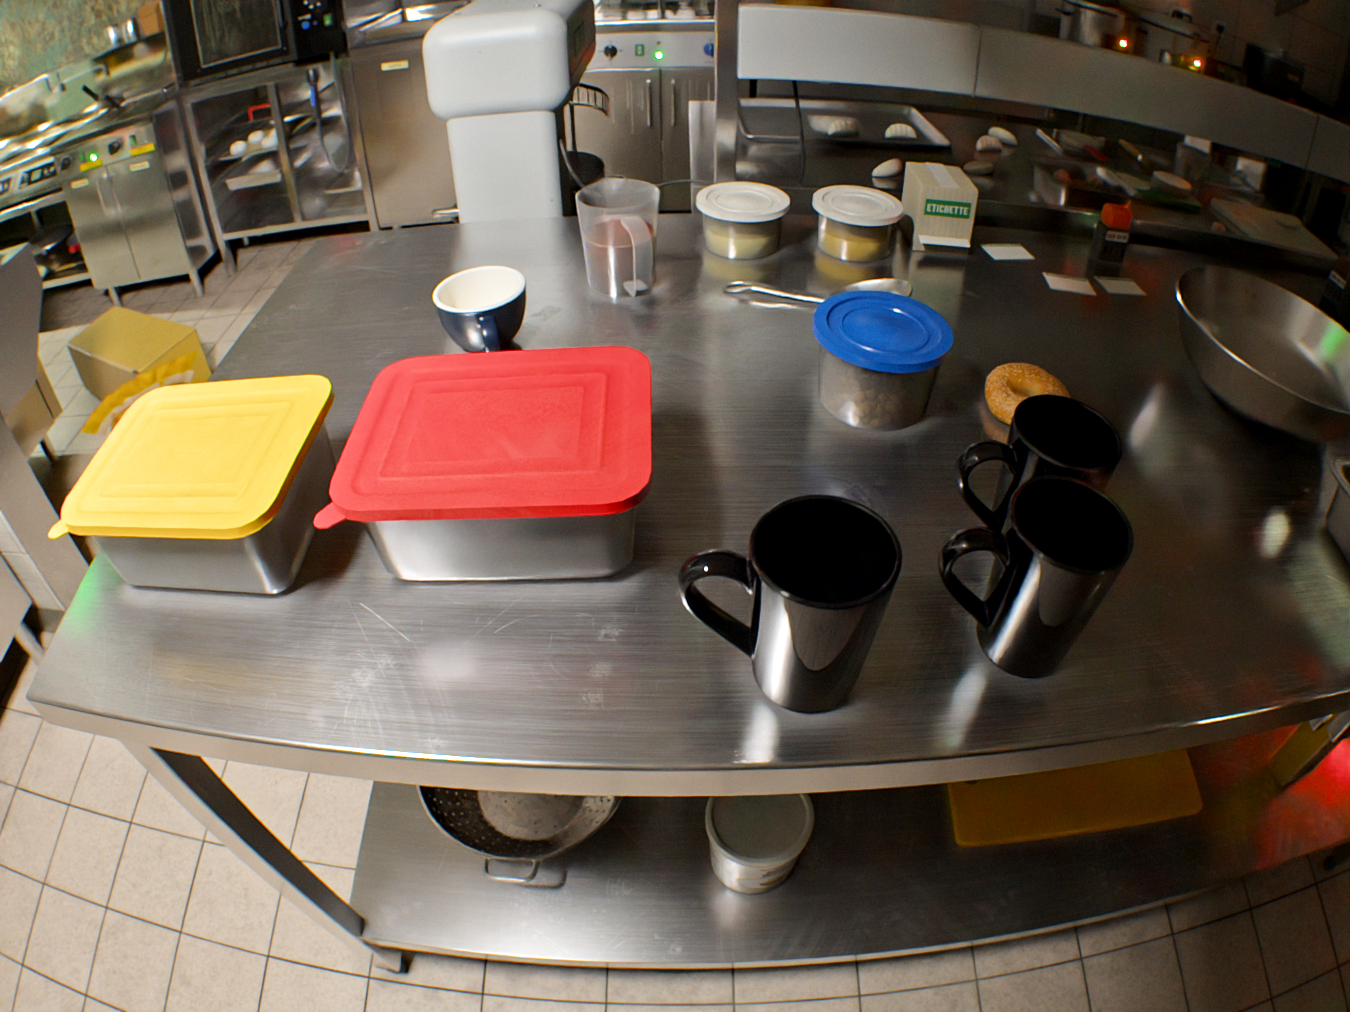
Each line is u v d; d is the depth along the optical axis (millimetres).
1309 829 949
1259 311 767
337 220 2829
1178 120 905
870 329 656
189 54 2243
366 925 935
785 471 635
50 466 2031
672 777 452
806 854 1037
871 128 1438
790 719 468
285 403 563
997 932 923
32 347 1389
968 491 513
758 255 910
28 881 1050
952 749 447
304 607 530
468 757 447
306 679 484
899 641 510
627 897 992
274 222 2847
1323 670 460
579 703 478
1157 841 992
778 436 668
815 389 718
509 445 521
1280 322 753
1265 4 2543
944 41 871
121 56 2518
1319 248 1166
